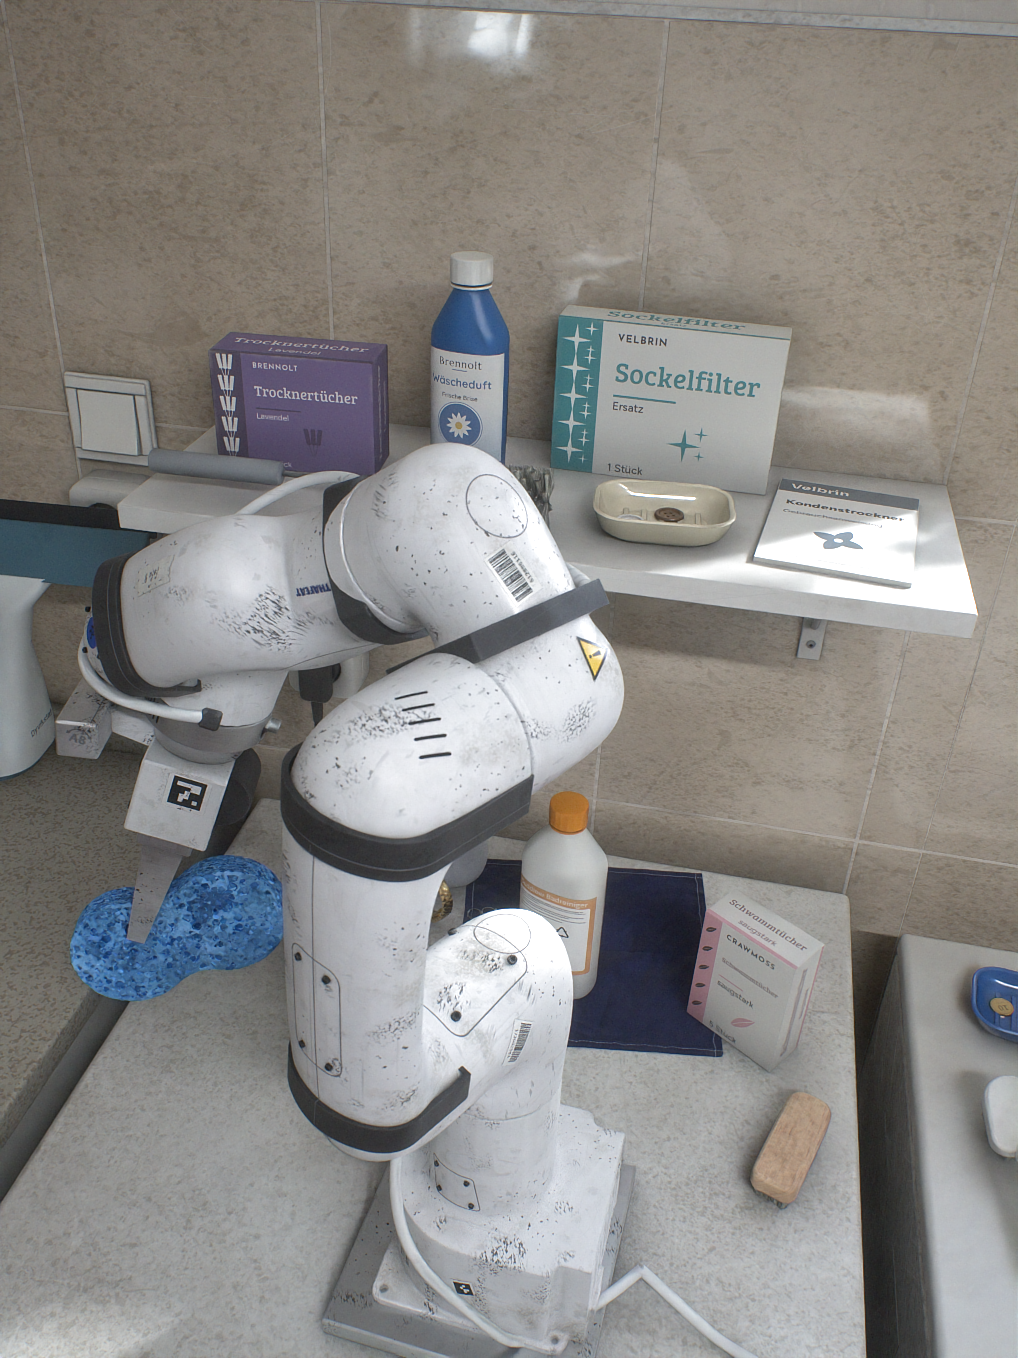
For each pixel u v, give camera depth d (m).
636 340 0.887
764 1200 0.864
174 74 0.918
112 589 0.650
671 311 0.931
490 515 0.533
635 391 0.906
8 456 1.130
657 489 0.883
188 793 0.740
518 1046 0.642
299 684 1.116
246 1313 0.781
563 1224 0.744
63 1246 0.816
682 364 0.887
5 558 1.065
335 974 0.522
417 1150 0.785
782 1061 0.971
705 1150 0.898
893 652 1.040
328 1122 0.581
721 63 0.836
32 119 0.960
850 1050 0.984
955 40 0.800
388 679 0.514
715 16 0.822
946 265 0.873
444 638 0.550
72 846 1.140
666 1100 0.935
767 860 1.185
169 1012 0.992
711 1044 0.982
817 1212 0.857
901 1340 0.870
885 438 0.946
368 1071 0.550
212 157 0.945
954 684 1.044
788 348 0.863
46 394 1.087
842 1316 0.793
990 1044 0.987
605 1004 1.015
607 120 0.871
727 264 0.904
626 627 1.083
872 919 1.195
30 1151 0.942
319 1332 0.772
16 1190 0.850
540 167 0.897
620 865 1.167
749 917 0.944
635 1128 0.912
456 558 0.529
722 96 0.847
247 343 0.907
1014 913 1.155
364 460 0.918
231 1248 0.819
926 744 1.080
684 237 0.901
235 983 1.021
